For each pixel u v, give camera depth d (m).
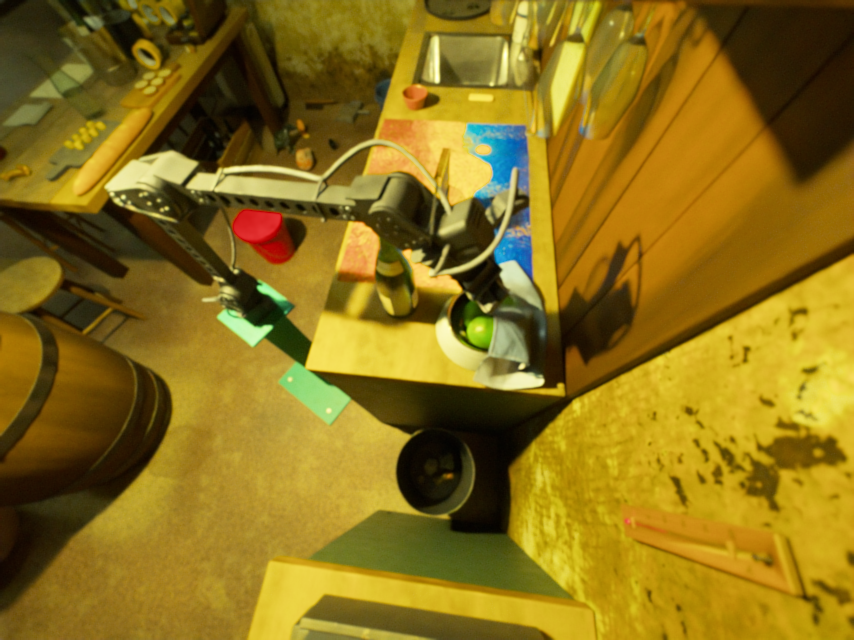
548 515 0.763
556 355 0.715
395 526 1.047
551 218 0.900
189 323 1.810
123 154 1.318
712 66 0.349
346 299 0.793
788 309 0.262
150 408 1.421
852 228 0.210
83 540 1.351
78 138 1.323
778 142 0.266
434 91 1.195
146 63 1.601
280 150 2.484
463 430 1.450
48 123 1.429
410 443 1.157
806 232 0.238
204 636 1.203
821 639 0.222
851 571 0.209
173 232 0.632
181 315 1.835
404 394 0.850
